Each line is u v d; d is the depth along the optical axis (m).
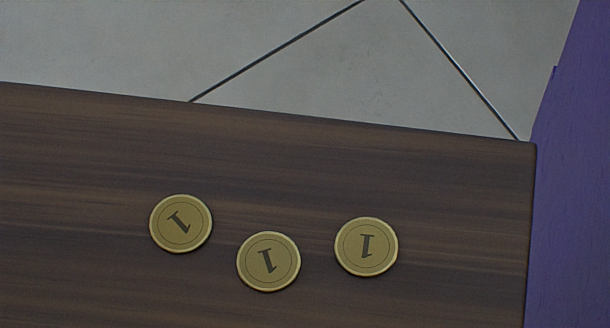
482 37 1.607
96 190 0.523
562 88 0.931
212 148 0.530
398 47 1.604
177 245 0.510
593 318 0.666
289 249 0.508
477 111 1.563
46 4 1.646
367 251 0.507
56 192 0.524
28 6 1.645
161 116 0.537
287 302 0.501
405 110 1.566
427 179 0.522
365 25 1.619
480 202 0.517
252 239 0.511
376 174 0.523
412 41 1.607
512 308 0.497
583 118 0.801
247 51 1.607
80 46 1.617
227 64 1.600
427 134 0.530
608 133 0.694
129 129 0.535
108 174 0.526
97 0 1.646
